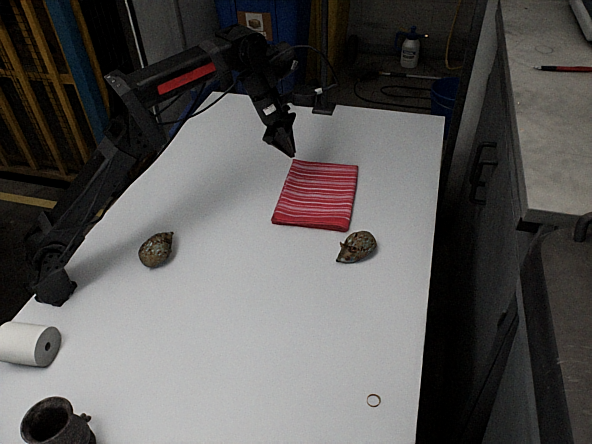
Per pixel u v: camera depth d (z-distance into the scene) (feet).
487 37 4.957
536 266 1.890
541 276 1.834
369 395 2.352
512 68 3.418
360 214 3.395
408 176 3.720
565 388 1.474
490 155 4.230
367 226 3.298
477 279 3.884
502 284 2.968
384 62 11.347
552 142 2.686
